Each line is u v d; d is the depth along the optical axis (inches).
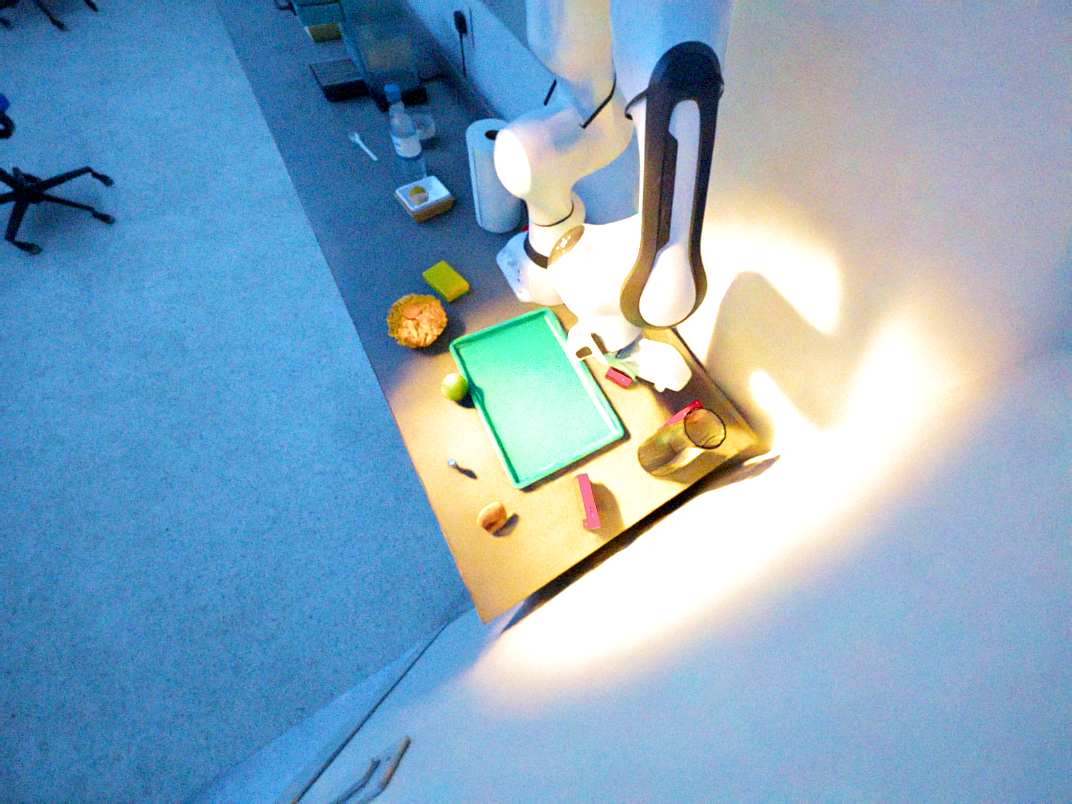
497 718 11.65
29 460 55.19
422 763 11.80
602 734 7.77
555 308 32.94
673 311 15.32
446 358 29.76
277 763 43.68
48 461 55.36
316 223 34.64
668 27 10.83
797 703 5.67
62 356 62.48
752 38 17.09
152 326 66.37
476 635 28.15
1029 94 11.30
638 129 12.56
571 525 25.13
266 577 51.60
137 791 41.70
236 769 43.15
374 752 15.82
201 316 68.14
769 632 7.69
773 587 9.27
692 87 11.02
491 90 41.68
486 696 14.14
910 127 13.86
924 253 15.09
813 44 15.27
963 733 4.06
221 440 58.98
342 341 68.61
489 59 39.04
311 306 71.25
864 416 20.30
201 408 60.87
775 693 6.10
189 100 94.21
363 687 47.40
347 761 16.93
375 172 38.38
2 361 61.17
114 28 104.70
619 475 26.94
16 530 51.27
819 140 16.55
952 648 5.04
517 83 36.31
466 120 43.68
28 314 65.16
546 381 29.57
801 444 23.63
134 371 62.51
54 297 67.04
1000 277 13.52
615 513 25.74
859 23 13.83
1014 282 13.27
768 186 19.40
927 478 9.86
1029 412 9.96
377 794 11.50
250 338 67.14
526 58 33.19
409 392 28.21
